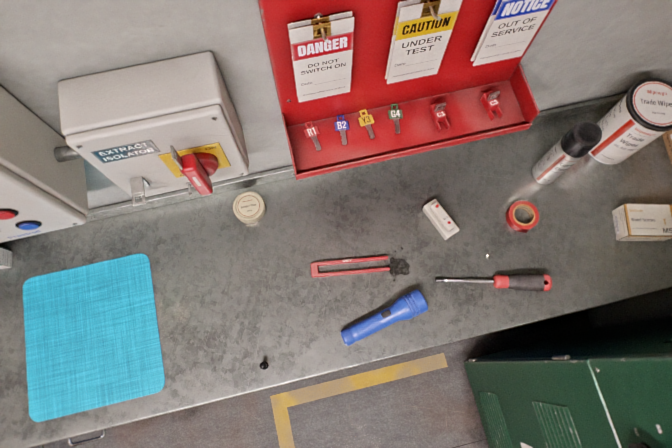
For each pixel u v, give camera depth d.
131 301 0.899
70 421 0.842
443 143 0.757
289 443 1.640
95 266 0.918
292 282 0.913
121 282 0.910
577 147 0.817
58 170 0.632
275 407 1.673
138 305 0.897
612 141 0.915
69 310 0.894
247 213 0.926
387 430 1.653
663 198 0.963
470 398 1.683
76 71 0.554
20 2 0.449
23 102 0.583
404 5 0.553
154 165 0.634
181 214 0.951
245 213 0.926
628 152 0.924
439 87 0.776
